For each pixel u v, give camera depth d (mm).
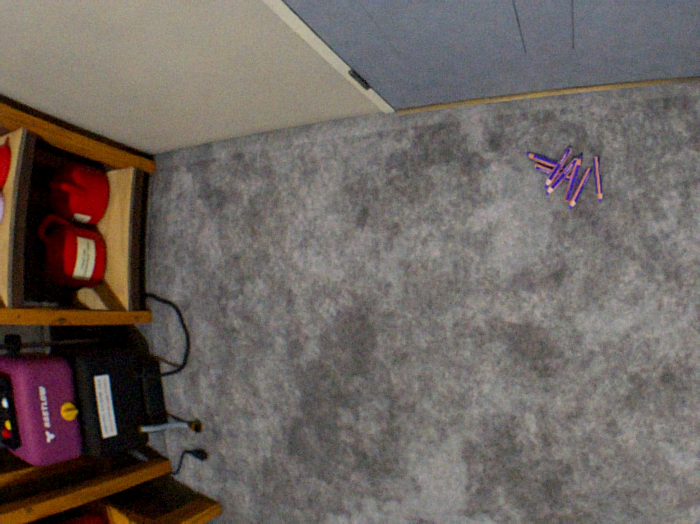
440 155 1119
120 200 978
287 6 638
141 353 970
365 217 1082
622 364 1011
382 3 687
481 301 1041
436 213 1086
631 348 1020
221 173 1103
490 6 752
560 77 1080
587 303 1043
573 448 965
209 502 863
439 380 997
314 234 1070
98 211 936
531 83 1093
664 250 1071
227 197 1088
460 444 962
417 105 1125
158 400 913
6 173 559
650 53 1007
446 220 1083
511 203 1094
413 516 912
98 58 591
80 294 905
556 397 993
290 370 988
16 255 553
